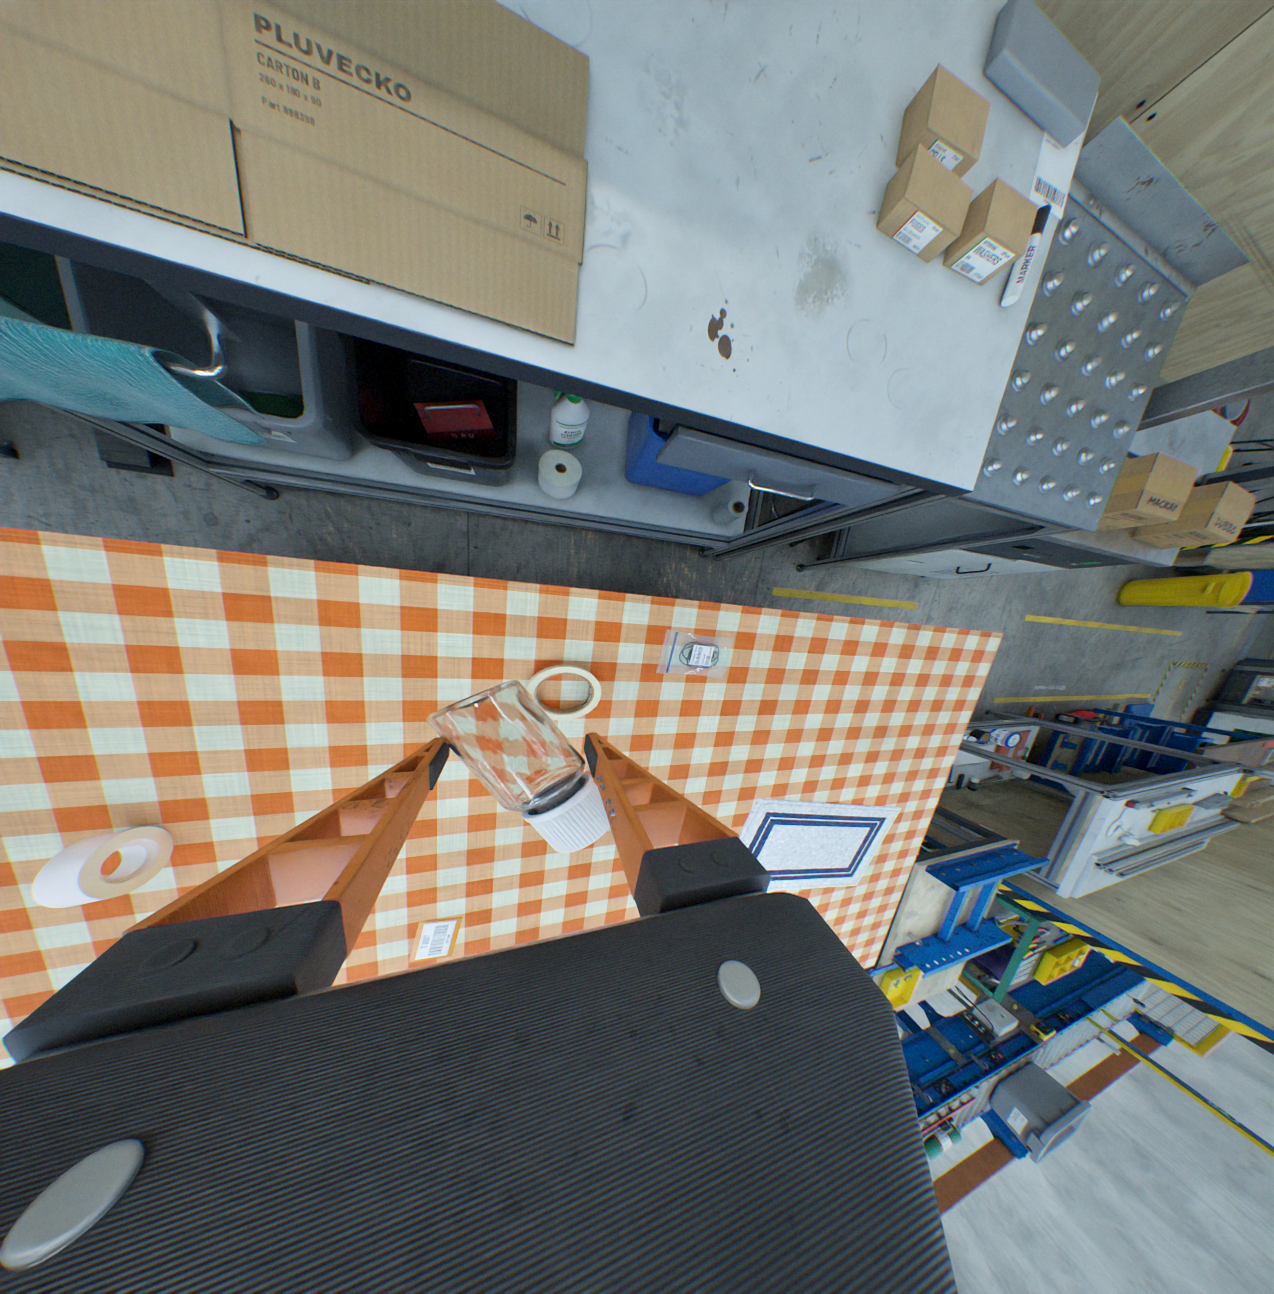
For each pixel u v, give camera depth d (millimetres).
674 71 317
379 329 309
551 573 1231
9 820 332
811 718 632
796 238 386
